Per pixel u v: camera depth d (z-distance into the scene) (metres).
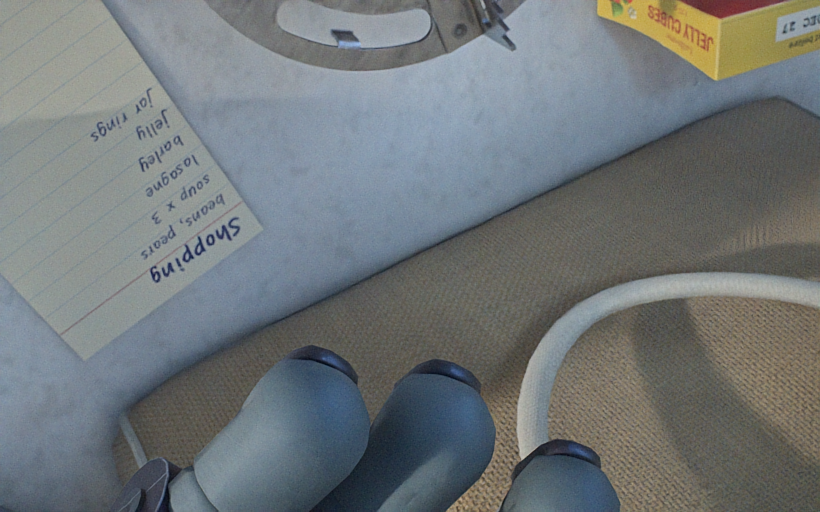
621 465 0.339
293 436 0.109
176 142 0.389
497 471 0.345
